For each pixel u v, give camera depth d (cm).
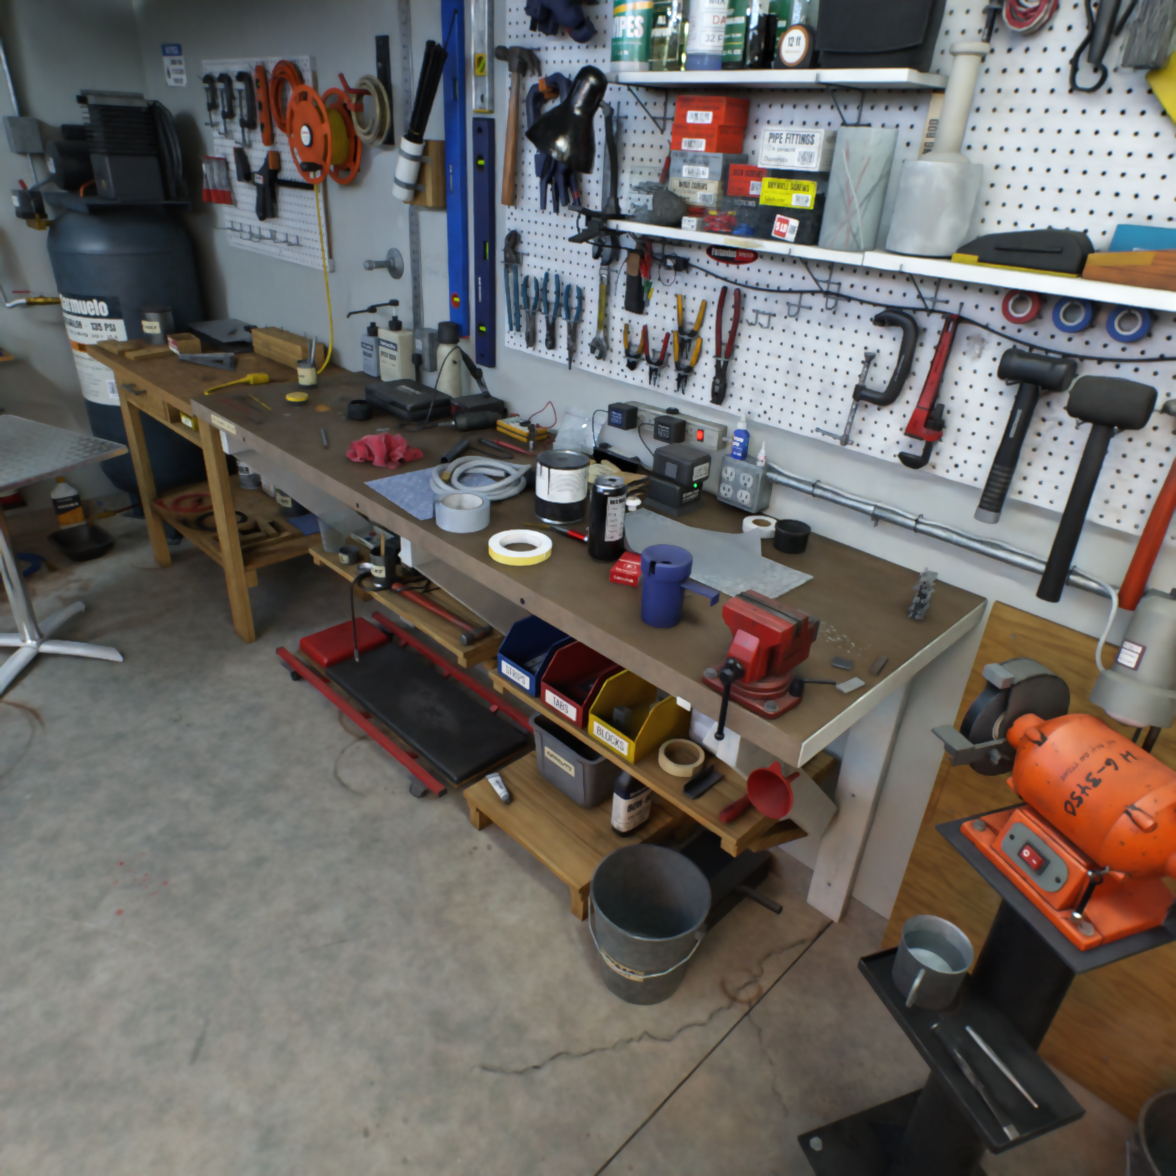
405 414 225.0
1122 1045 158.9
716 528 173.4
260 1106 157.8
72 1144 150.4
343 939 191.0
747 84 143.2
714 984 185.5
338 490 187.3
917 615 142.3
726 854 219.5
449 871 210.1
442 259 235.0
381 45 223.8
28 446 258.8
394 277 253.2
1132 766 96.8
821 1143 155.6
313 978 181.9
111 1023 170.7
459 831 222.3
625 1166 151.7
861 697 122.6
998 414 138.7
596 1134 156.3
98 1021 170.9
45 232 330.4
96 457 254.3
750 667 114.9
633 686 192.7
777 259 158.7
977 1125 101.9
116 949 185.8
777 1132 158.3
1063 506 135.9
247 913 196.0
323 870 208.4
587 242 174.2
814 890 201.2
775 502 179.2
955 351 140.5
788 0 135.1
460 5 198.6
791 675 124.0
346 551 256.5
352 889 203.7
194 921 193.3
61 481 361.9
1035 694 111.7
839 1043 174.7
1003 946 114.0
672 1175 150.8
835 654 132.2
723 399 177.7
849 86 135.2
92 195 318.7
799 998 183.5
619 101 173.4
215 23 283.5
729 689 116.2
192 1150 150.5
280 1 252.6
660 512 179.5
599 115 178.1
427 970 185.1
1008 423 133.5
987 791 162.8
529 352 217.2
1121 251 115.2
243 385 266.2
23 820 218.1
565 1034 173.5
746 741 126.6
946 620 143.7
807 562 161.3
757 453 178.6
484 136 204.4
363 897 201.7
